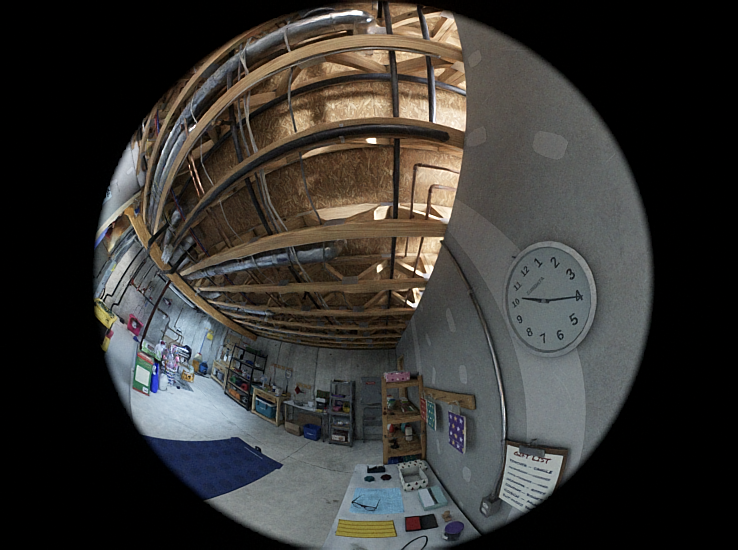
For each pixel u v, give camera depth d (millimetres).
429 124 245
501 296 288
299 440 1001
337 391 2256
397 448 527
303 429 1315
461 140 268
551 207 83
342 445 1159
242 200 651
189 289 999
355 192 780
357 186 747
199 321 2087
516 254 223
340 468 518
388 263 1218
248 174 323
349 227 630
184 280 858
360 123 262
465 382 391
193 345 1441
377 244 1131
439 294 766
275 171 568
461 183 399
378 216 790
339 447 1076
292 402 1784
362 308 1388
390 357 2793
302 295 1754
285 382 2258
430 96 167
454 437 235
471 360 395
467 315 472
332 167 630
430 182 704
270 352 2755
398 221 610
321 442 1136
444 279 696
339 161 603
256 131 280
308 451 760
